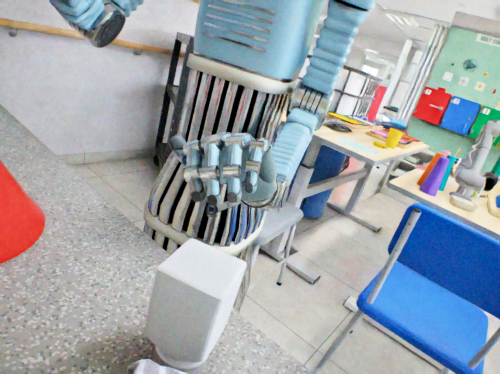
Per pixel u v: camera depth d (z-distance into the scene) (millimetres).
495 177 1993
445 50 3501
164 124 2676
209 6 679
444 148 3656
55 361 222
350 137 1846
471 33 3328
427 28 6522
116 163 2605
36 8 1774
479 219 1322
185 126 767
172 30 2511
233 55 689
